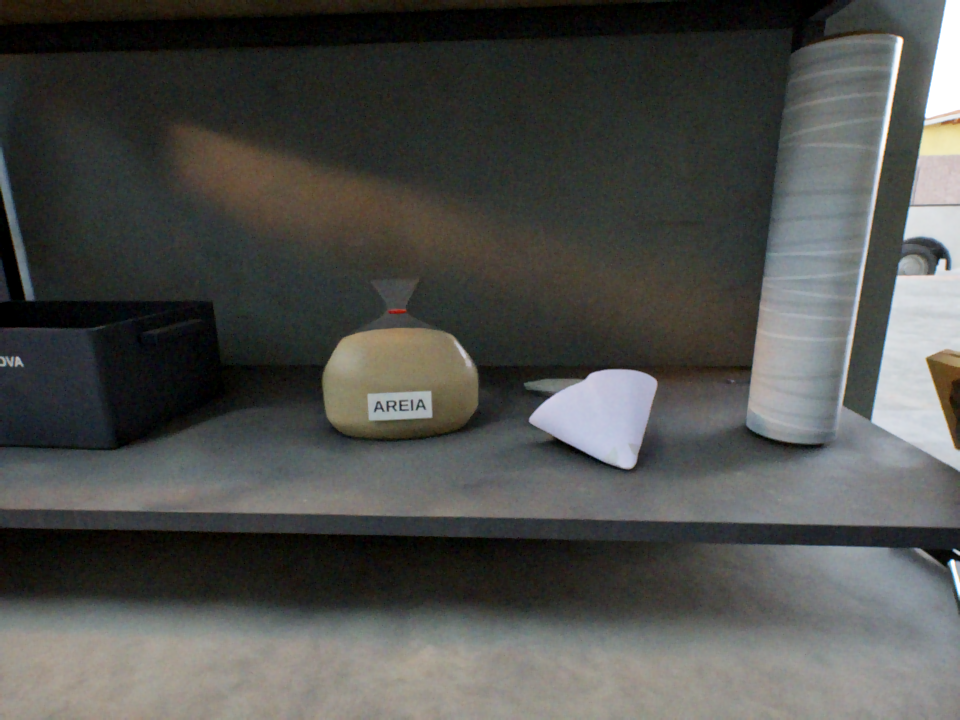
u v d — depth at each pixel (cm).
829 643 64.6
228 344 128.5
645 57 108.2
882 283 116.0
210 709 56.8
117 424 76.8
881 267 115.2
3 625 69.4
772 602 71.6
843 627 67.1
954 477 65.6
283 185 118.6
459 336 124.6
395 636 66.4
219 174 118.9
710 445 75.7
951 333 237.0
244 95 114.5
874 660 62.1
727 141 111.0
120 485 66.3
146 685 60.0
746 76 107.9
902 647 63.9
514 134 113.2
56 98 117.1
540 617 69.3
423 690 58.7
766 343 74.4
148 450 76.6
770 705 56.5
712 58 107.5
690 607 70.8
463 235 118.9
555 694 58.0
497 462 71.2
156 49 107.9
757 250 115.9
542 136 112.9
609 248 117.7
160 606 72.4
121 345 77.3
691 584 75.3
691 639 65.4
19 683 60.6
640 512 58.5
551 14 99.6
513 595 73.5
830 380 71.4
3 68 116.2
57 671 62.1
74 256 125.5
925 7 103.3
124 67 114.7
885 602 71.4
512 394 99.6
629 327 121.6
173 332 84.0
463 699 57.5
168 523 60.5
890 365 186.7
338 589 75.2
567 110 111.4
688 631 66.7
